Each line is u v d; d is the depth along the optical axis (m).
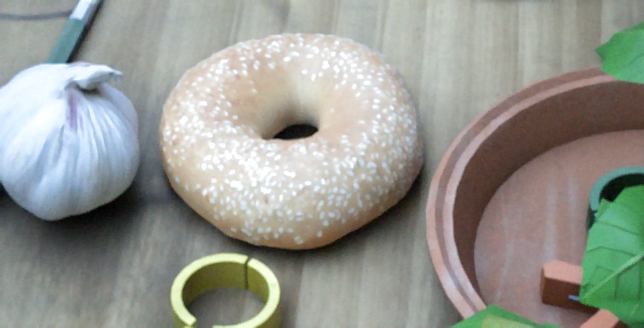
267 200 0.581
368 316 0.577
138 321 0.576
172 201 0.612
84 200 0.586
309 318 0.577
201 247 0.598
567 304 0.571
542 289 0.570
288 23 0.676
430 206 0.580
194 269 0.575
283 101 0.622
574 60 0.662
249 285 0.582
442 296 0.583
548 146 0.621
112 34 0.672
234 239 0.600
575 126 0.624
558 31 0.673
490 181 0.605
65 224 0.605
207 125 0.600
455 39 0.670
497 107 0.611
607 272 0.336
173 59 0.662
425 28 0.674
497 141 0.607
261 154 0.588
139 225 0.605
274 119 0.619
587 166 0.617
